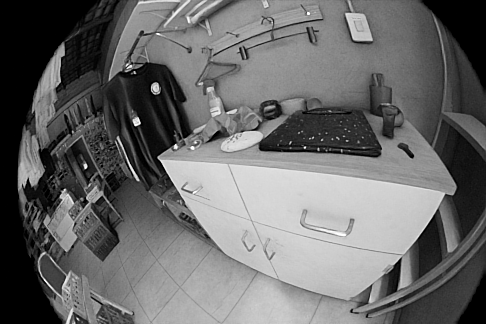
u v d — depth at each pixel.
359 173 0.187
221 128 0.428
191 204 0.652
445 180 0.103
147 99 0.625
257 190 0.329
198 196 0.537
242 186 0.349
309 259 0.415
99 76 1.718
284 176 0.265
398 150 0.193
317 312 0.591
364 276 0.332
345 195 0.221
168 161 0.504
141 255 1.167
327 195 0.240
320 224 0.293
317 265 0.417
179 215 1.228
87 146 2.312
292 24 0.344
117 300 0.679
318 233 0.315
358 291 0.416
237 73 0.601
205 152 0.391
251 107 0.693
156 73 0.621
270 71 0.531
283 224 0.361
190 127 1.028
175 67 0.721
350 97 0.443
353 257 0.304
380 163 0.181
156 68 0.608
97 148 2.619
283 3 0.284
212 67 0.629
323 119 0.331
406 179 0.145
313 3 0.242
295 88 0.534
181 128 0.868
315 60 0.418
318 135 0.261
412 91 0.274
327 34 0.323
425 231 0.441
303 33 0.331
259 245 0.530
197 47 0.569
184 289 0.852
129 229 1.567
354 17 0.205
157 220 1.599
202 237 1.167
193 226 1.134
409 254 0.318
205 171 0.396
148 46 0.661
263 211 0.369
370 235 0.237
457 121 0.113
